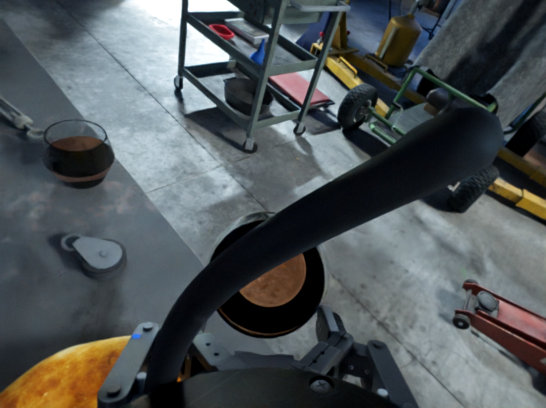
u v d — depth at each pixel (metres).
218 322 0.413
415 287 1.652
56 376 0.303
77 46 2.396
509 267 1.932
